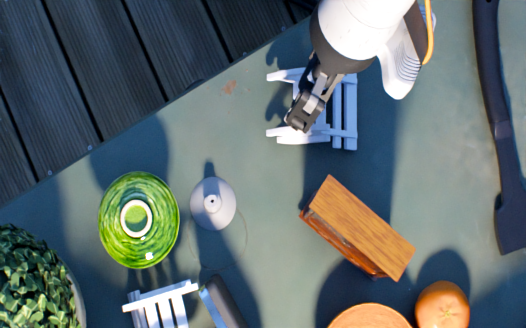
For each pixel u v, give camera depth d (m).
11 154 1.773
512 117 1.060
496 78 1.041
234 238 1.034
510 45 1.069
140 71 1.799
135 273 1.026
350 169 1.047
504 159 1.038
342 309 1.030
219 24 1.815
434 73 1.062
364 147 1.050
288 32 1.060
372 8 0.790
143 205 0.946
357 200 0.890
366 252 0.886
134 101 1.792
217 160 1.042
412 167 1.050
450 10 1.071
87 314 1.019
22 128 1.779
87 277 1.023
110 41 1.803
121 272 1.026
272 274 1.032
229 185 1.039
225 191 1.032
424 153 1.052
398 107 1.056
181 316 0.979
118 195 0.958
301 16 1.822
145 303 0.943
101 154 1.038
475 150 1.054
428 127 1.055
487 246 1.044
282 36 1.060
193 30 1.812
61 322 0.790
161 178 1.038
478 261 1.041
